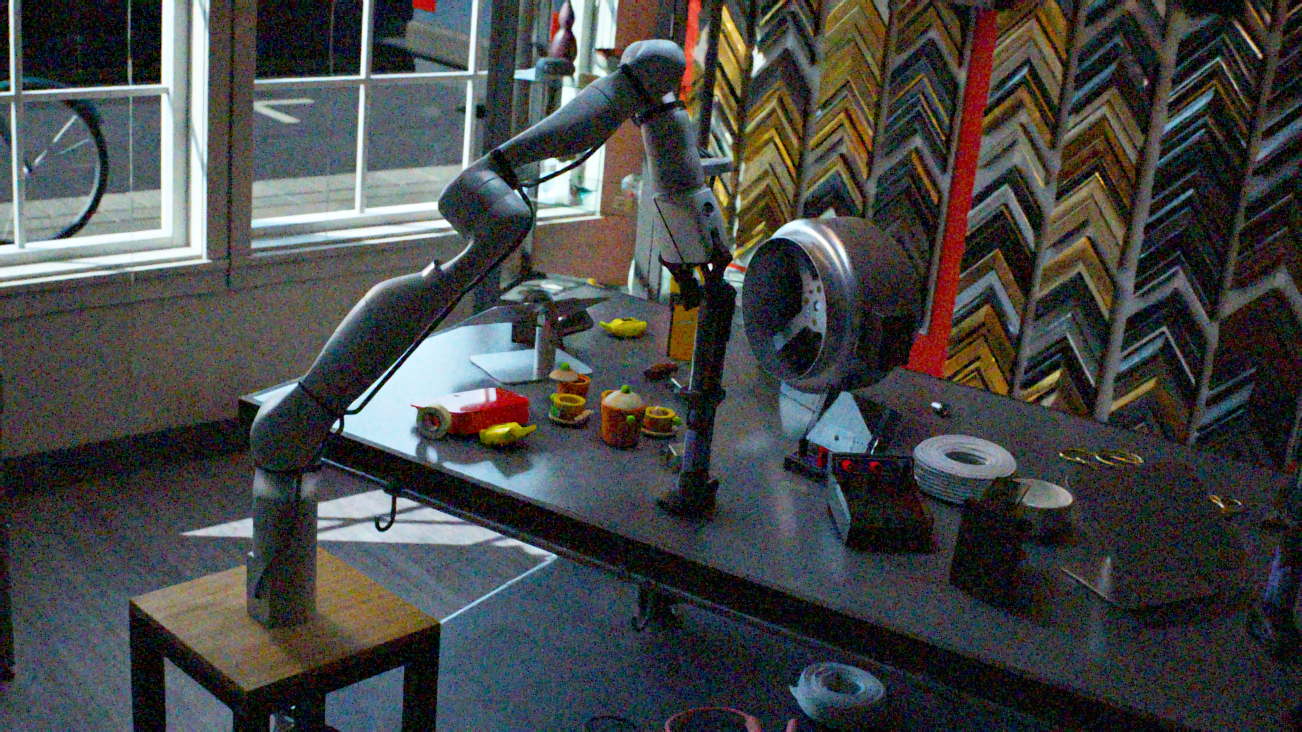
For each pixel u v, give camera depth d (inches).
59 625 138.40
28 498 162.38
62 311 160.27
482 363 112.74
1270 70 138.02
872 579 85.46
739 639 126.83
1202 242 145.10
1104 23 150.45
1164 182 147.15
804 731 114.34
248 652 84.51
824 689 116.18
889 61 171.81
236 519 162.61
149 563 151.42
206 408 175.07
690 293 88.66
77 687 129.09
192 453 175.39
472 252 80.40
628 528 88.96
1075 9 152.28
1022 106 159.29
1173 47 145.15
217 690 83.21
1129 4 147.98
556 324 110.50
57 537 154.63
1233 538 86.95
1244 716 74.33
